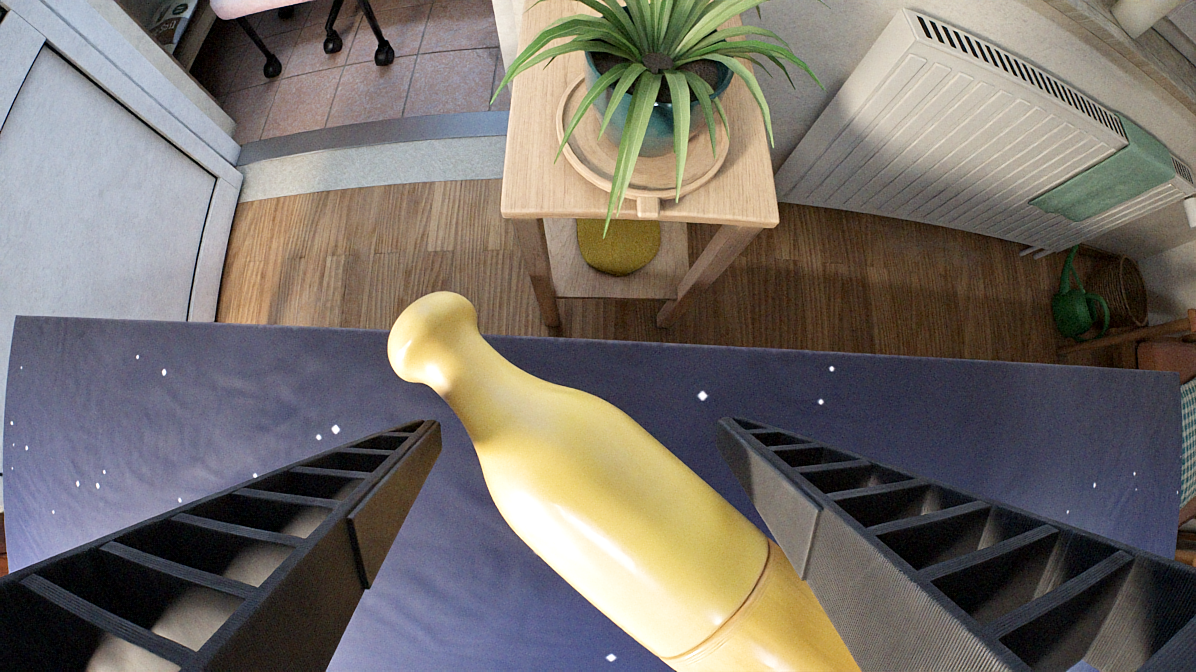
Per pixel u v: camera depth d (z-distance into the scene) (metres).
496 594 0.331
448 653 0.321
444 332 0.094
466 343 0.096
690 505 0.081
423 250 1.099
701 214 0.471
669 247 0.867
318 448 0.343
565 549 0.079
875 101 0.589
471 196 1.123
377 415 0.349
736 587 0.074
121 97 0.580
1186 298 0.881
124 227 0.685
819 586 0.055
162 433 0.337
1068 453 0.358
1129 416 0.368
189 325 0.354
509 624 0.327
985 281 1.140
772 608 0.073
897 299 1.117
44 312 0.481
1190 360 0.691
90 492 0.320
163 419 0.339
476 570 0.333
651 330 1.084
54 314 0.507
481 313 1.079
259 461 0.339
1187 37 0.313
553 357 0.360
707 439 0.354
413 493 0.081
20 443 0.319
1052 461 0.356
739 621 0.072
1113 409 0.368
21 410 0.326
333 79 1.180
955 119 0.579
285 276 1.081
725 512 0.084
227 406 0.345
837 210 1.150
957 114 0.565
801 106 0.788
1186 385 0.650
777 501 0.070
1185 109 0.378
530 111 0.485
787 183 0.923
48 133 0.424
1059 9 0.328
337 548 0.051
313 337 0.357
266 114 1.160
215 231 1.015
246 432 0.342
